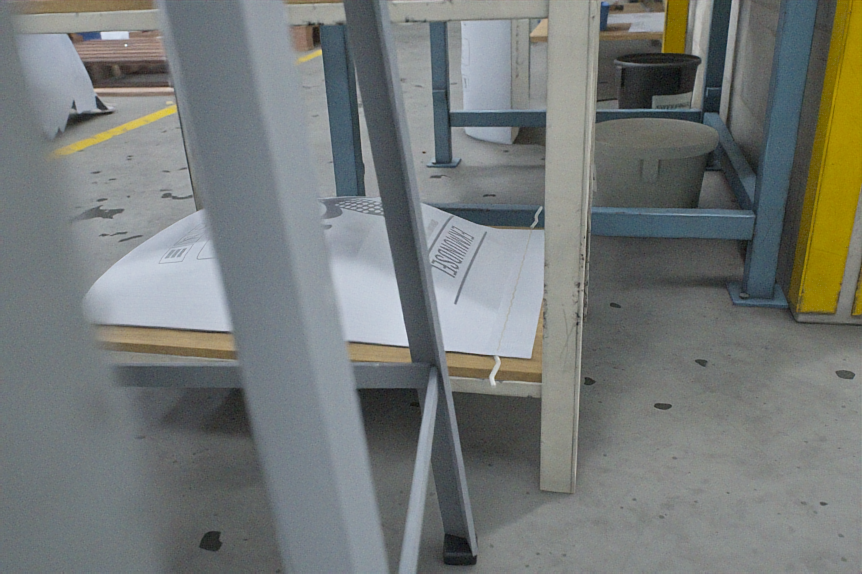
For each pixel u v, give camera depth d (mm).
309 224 253
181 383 634
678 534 719
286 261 244
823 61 1019
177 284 867
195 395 991
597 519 743
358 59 499
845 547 693
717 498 762
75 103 2664
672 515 743
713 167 1825
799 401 912
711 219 1128
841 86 949
